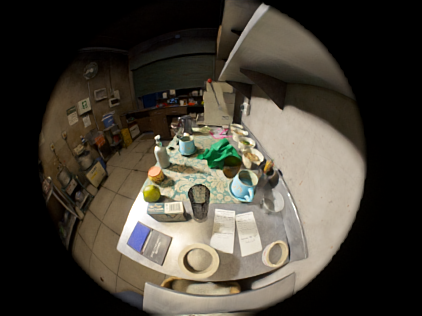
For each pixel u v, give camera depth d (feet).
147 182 1.306
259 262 0.457
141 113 8.332
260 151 1.672
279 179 1.043
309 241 0.264
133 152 6.988
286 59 0.245
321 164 0.418
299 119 0.690
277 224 0.753
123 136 7.147
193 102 6.885
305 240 0.316
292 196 0.768
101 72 2.816
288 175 0.910
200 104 6.704
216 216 0.949
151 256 0.522
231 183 1.267
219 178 1.404
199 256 0.600
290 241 0.492
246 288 0.540
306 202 0.528
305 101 0.528
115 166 5.530
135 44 3.639
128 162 5.940
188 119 2.288
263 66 0.537
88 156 3.012
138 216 0.878
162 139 8.461
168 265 0.490
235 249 0.635
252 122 2.116
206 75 6.470
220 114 2.875
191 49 4.688
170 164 1.654
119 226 2.476
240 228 0.810
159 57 5.024
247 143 1.891
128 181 4.571
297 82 0.522
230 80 1.837
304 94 0.507
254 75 0.789
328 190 0.289
